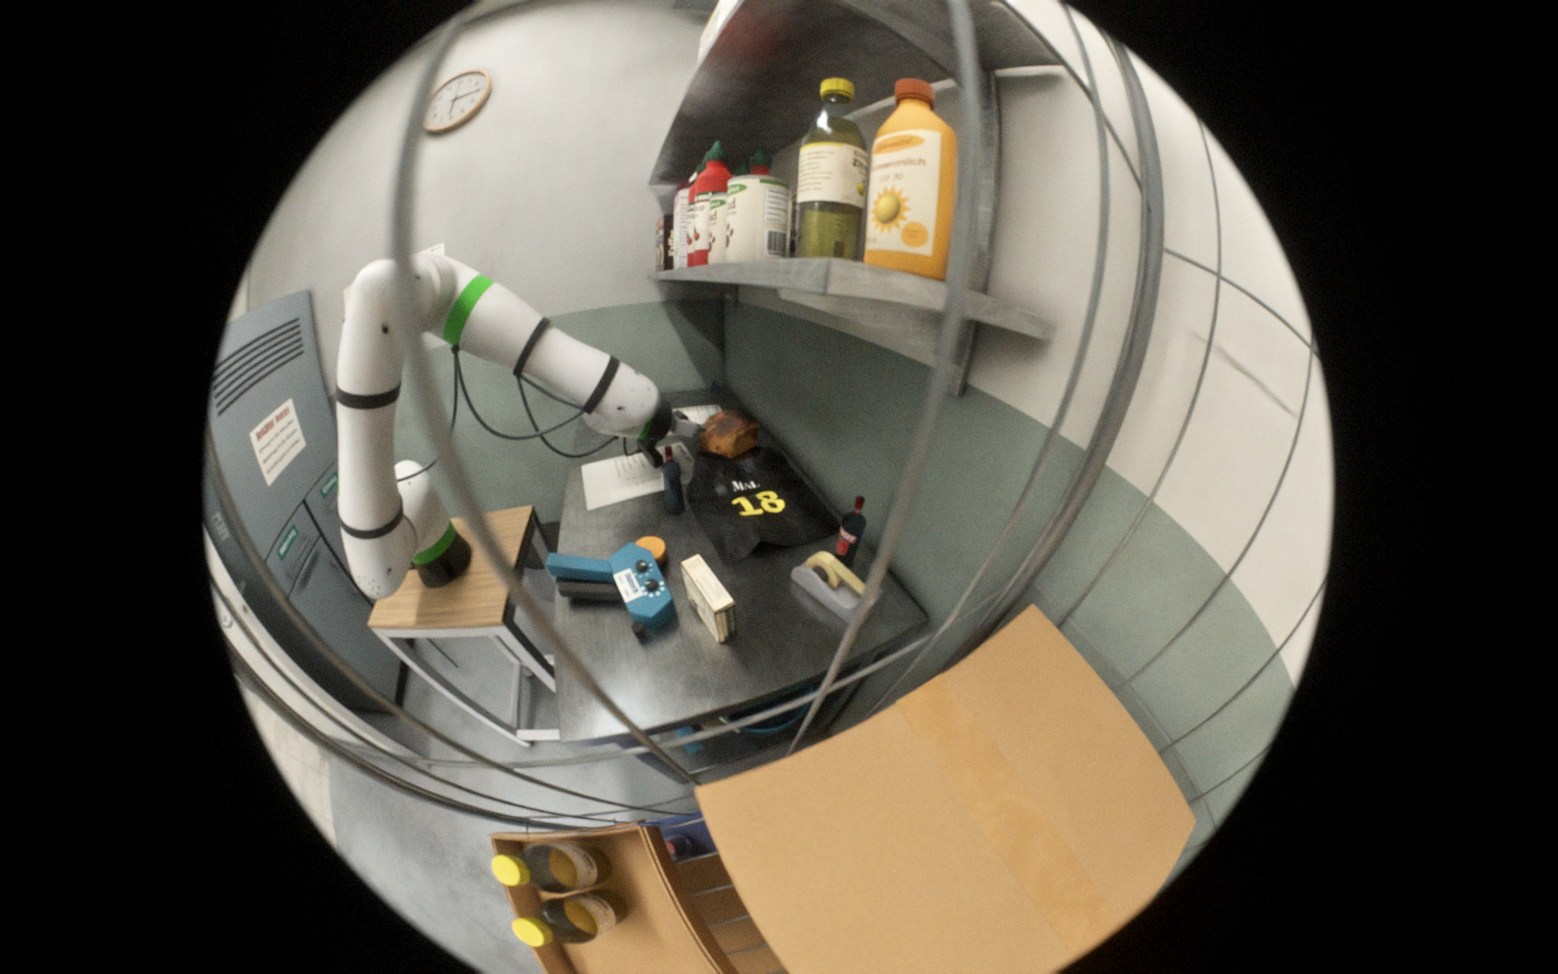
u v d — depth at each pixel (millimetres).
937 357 74
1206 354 87
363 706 530
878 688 708
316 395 469
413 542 374
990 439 372
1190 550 140
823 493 813
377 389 205
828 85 163
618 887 193
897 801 148
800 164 224
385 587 286
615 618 490
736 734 884
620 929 132
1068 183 158
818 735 991
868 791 156
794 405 865
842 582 555
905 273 157
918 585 546
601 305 1058
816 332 695
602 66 450
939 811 137
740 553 625
